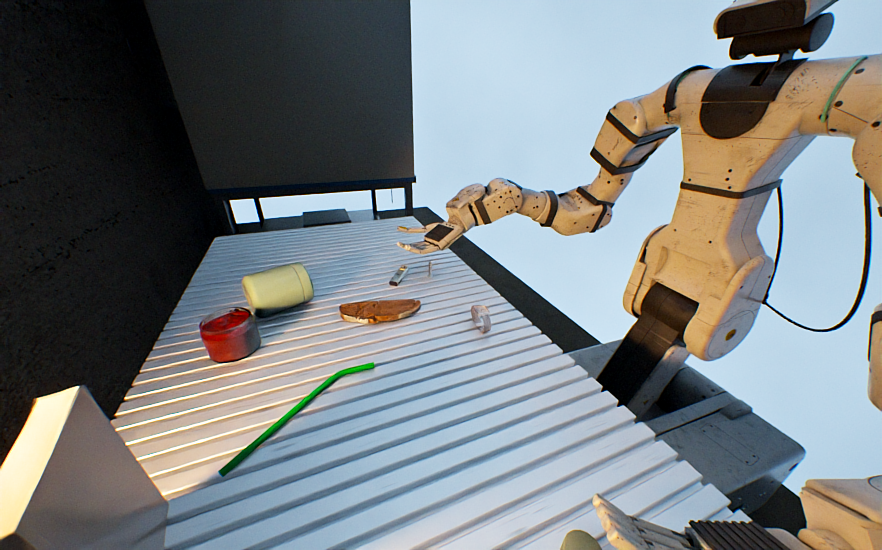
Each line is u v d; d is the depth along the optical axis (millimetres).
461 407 490
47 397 263
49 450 223
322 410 492
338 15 1472
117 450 299
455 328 665
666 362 770
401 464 418
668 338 759
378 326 668
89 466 255
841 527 258
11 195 896
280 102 1538
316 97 1581
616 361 858
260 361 572
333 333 646
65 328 998
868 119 421
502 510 373
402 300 729
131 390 511
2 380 787
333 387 522
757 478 767
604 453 427
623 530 284
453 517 358
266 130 1567
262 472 400
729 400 954
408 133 1812
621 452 434
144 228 1542
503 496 378
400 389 520
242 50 1407
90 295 1128
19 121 958
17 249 883
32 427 239
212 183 1584
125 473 301
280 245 1048
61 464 227
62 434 236
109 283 1232
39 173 996
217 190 1609
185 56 1351
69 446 240
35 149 997
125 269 1348
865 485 274
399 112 1747
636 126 709
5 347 806
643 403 830
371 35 1550
